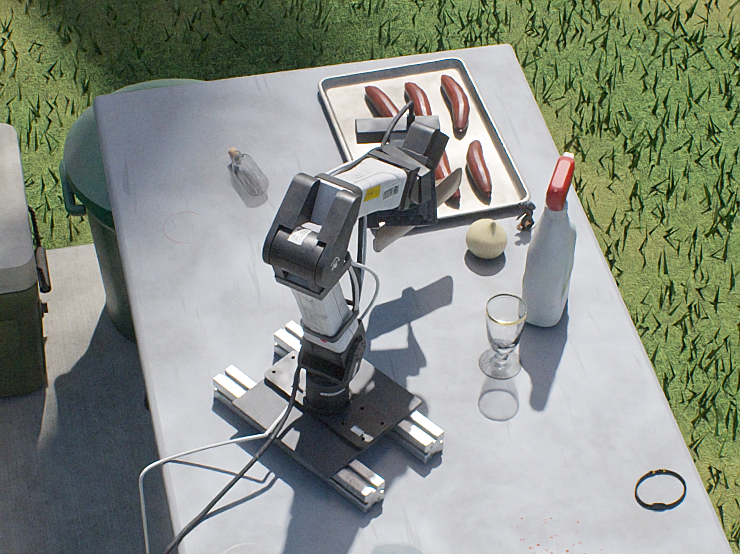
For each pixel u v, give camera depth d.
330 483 2.655
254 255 2.981
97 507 3.543
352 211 2.381
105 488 3.575
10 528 3.504
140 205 3.055
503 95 3.268
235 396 2.723
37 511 3.533
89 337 3.845
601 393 2.795
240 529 2.606
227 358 2.827
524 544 2.599
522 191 3.083
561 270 2.794
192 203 3.061
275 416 2.690
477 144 3.133
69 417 3.696
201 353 2.833
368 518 2.624
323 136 3.182
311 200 2.409
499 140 3.163
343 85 3.273
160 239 3.001
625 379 2.815
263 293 2.923
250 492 2.652
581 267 2.978
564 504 2.649
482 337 2.868
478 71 3.312
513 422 2.752
